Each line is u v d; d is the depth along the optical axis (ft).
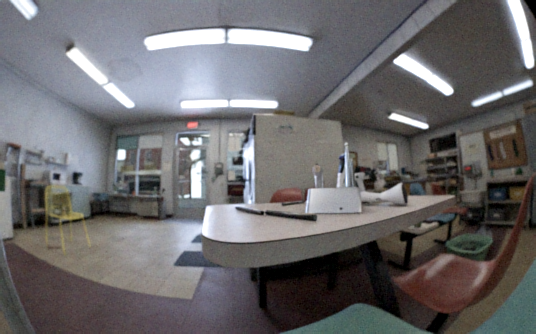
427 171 16.969
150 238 8.135
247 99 13.262
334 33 6.064
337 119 17.663
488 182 4.072
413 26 3.633
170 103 12.726
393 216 1.044
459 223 5.848
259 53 7.958
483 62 3.157
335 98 11.060
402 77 8.480
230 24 5.828
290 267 3.490
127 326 1.949
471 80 5.286
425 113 12.699
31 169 5.041
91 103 9.599
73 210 8.398
